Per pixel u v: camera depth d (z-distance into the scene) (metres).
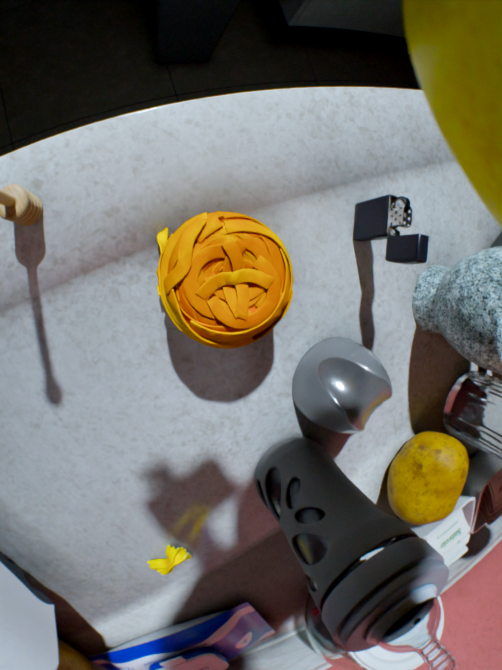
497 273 0.165
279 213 0.204
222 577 0.255
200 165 0.182
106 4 0.749
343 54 1.043
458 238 0.260
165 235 0.180
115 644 0.238
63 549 0.202
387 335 0.252
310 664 0.267
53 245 0.166
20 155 0.148
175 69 0.886
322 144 0.203
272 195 0.200
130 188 0.173
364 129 0.210
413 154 0.228
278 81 0.997
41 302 0.170
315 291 0.223
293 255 0.212
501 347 0.167
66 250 0.169
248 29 0.917
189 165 0.180
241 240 0.146
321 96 0.195
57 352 0.178
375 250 0.232
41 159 0.153
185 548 0.235
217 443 0.223
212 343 0.158
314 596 0.131
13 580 0.169
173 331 0.198
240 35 0.916
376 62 1.092
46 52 0.738
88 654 0.232
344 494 0.171
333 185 0.211
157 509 0.219
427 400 0.286
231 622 0.243
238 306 0.149
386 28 0.877
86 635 0.225
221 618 0.243
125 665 0.214
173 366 0.202
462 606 0.276
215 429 0.220
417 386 0.276
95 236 0.173
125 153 0.168
